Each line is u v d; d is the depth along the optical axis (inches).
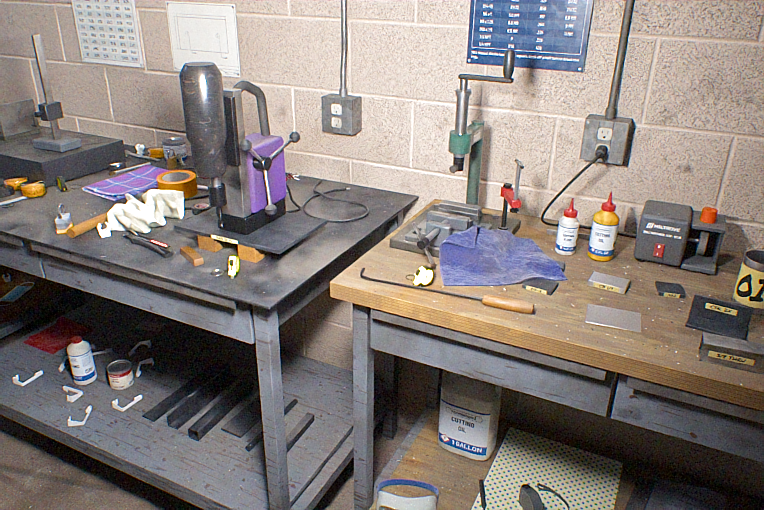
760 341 45.14
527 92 63.14
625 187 62.30
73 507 74.91
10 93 99.81
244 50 76.66
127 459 70.36
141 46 83.84
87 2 84.54
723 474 69.12
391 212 67.73
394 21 66.76
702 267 54.85
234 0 74.63
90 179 76.59
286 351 90.40
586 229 64.07
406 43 66.96
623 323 47.10
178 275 53.42
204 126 49.70
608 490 67.04
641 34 56.70
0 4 93.14
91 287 60.78
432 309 49.03
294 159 79.40
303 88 75.00
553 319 47.57
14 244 64.03
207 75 48.31
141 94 87.12
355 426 59.93
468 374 51.54
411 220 65.68
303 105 75.77
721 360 42.21
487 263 54.71
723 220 55.33
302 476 68.38
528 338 46.11
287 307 56.91
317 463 70.19
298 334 90.87
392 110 70.66
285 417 77.24
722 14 53.33
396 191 74.41
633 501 65.66
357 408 58.89
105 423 75.79
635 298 50.78
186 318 56.00
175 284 53.34
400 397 86.49
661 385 43.17
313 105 75.13
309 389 82.39
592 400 47.21
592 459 71.24
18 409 77.94
